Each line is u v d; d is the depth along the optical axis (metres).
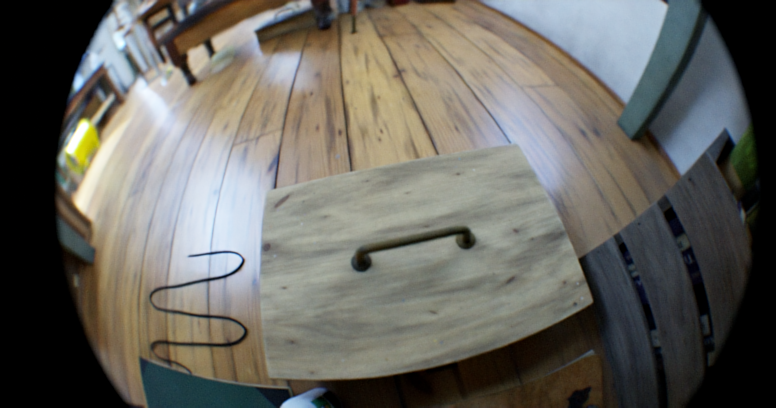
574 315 0.262
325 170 0.422
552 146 0.436
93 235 0.340
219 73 0.807
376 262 0.238
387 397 0.225
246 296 0.297
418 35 0.760
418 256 0.240
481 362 0.246
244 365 0.235
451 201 0.273
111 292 0.244
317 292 0.222
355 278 0.230
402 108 0.507
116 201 0.428
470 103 0.511
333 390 0.229
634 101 0.392
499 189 0.279
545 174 0.399
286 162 0.440
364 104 0.523
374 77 0.590
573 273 0.215
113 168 0.559
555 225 0.249
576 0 0.513
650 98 0.335
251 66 0.763
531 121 0.478
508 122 0.476
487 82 0.564
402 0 1.041
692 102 0.260
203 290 0.297
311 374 0.174
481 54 0.662
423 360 0.184
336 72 0.624
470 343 0.190
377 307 0.213
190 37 0.606
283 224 0.265
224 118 0.564
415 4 1.080
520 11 0.846
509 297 0.211
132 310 0.239
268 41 0.938
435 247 0.245
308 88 0.587
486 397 0.210
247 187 0.412
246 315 0.280
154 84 1.213
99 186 0.508
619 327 0.199
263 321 0.201
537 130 0.462
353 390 0.230
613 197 0.364
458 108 0.502
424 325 0.202
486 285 0.220
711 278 0.071
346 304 0.215
